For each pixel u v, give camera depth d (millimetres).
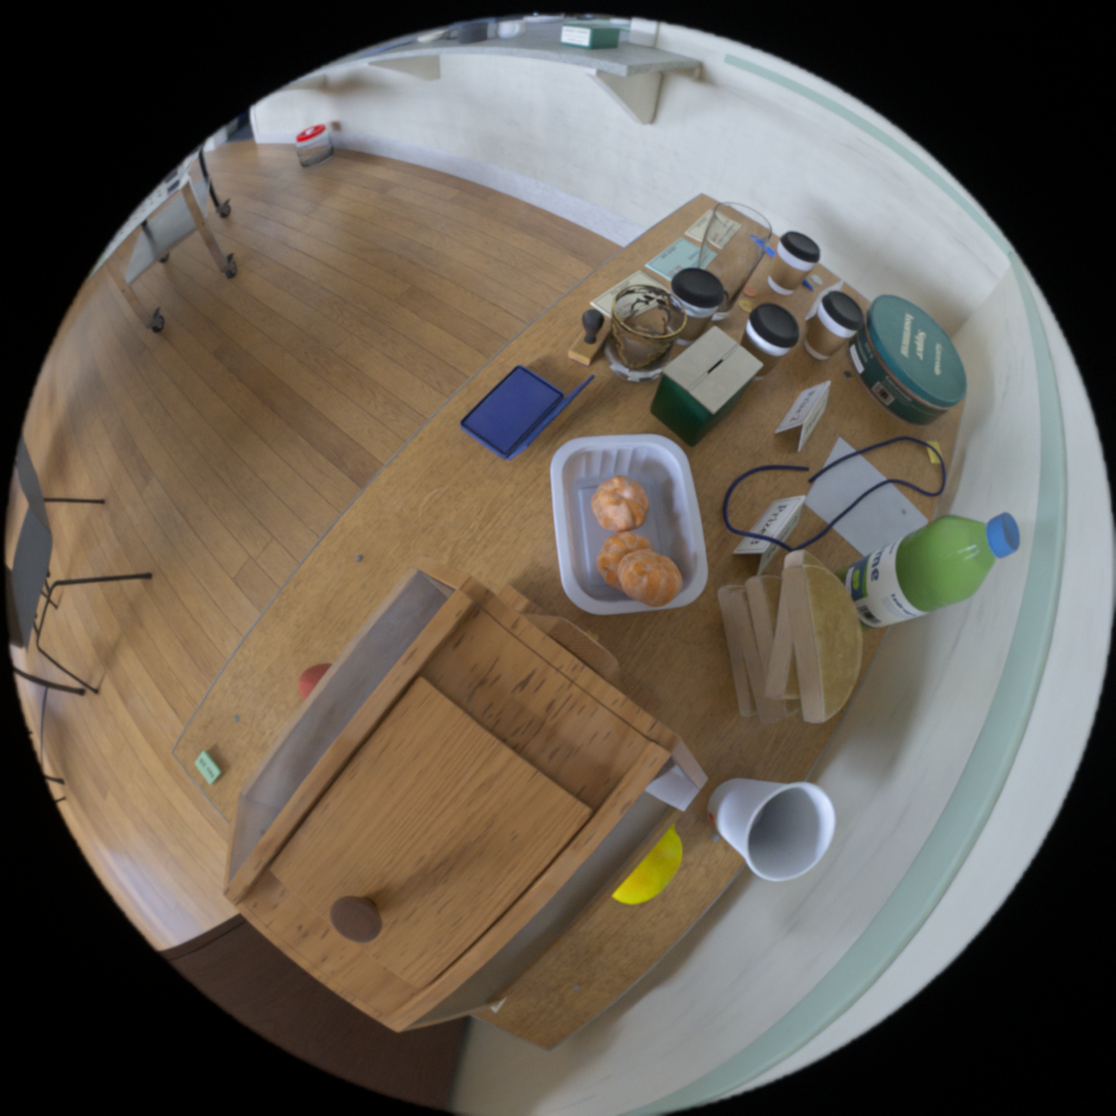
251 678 513
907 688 488
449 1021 667
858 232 947
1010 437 501
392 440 1346
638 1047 354
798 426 619
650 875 421
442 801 226
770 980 319
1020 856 157
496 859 220
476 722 237
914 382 554
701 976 409
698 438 578
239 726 499
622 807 225
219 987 331
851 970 231
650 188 1276
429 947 205
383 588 546
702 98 842
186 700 1145
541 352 625
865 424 628
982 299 782
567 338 632
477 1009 264
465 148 1496
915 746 405
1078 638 224
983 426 612
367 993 199
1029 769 220
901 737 439
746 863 489
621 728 245
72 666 1120
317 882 210
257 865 206
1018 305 536
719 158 1024
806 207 996
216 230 1607
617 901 446
